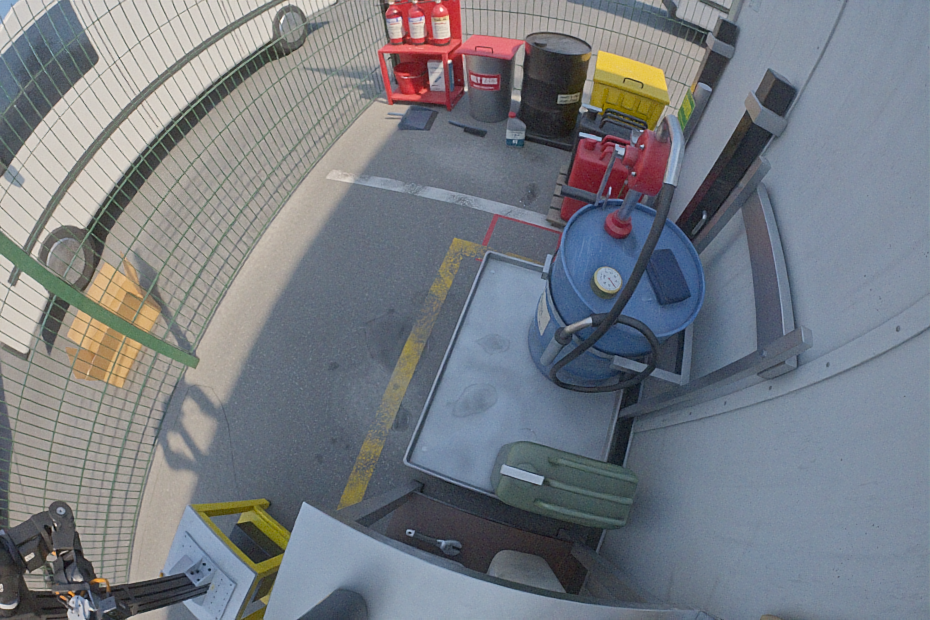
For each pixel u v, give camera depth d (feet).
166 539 3.049
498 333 4.126
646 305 2.206
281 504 3.515
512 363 3.954
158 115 6.023
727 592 0.993
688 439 2.247
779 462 1.155
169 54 5.253
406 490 2.914
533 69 4.889
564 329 2.231
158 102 5.801
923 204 0.382
